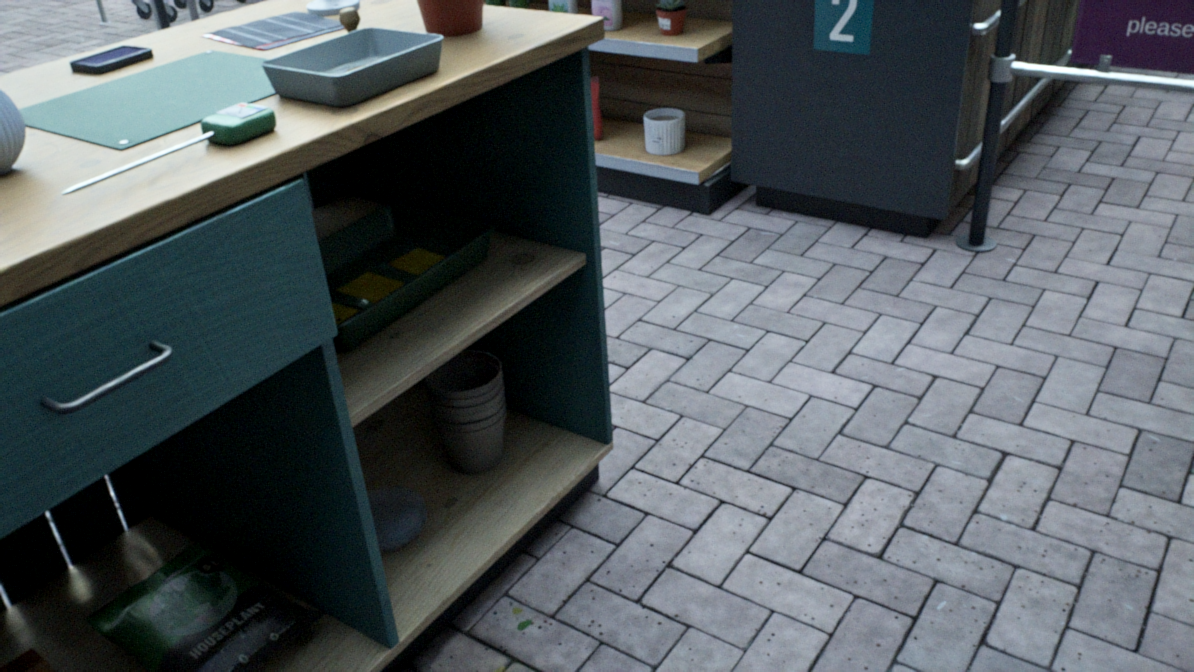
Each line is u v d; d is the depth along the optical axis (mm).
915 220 2904
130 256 1016
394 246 1847
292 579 1651
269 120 1186
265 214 1139
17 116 1112
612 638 1701
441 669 1666
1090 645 1626
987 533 1860
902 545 1848
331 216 1994
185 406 1114
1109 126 3593
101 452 1042
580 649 1684
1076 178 3216
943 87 2638
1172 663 1586
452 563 1720
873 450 2093
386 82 1295
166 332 1071
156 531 1841
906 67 2669
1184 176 3185
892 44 2663
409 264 1775
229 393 1159
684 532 1913
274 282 1173
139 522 1866
